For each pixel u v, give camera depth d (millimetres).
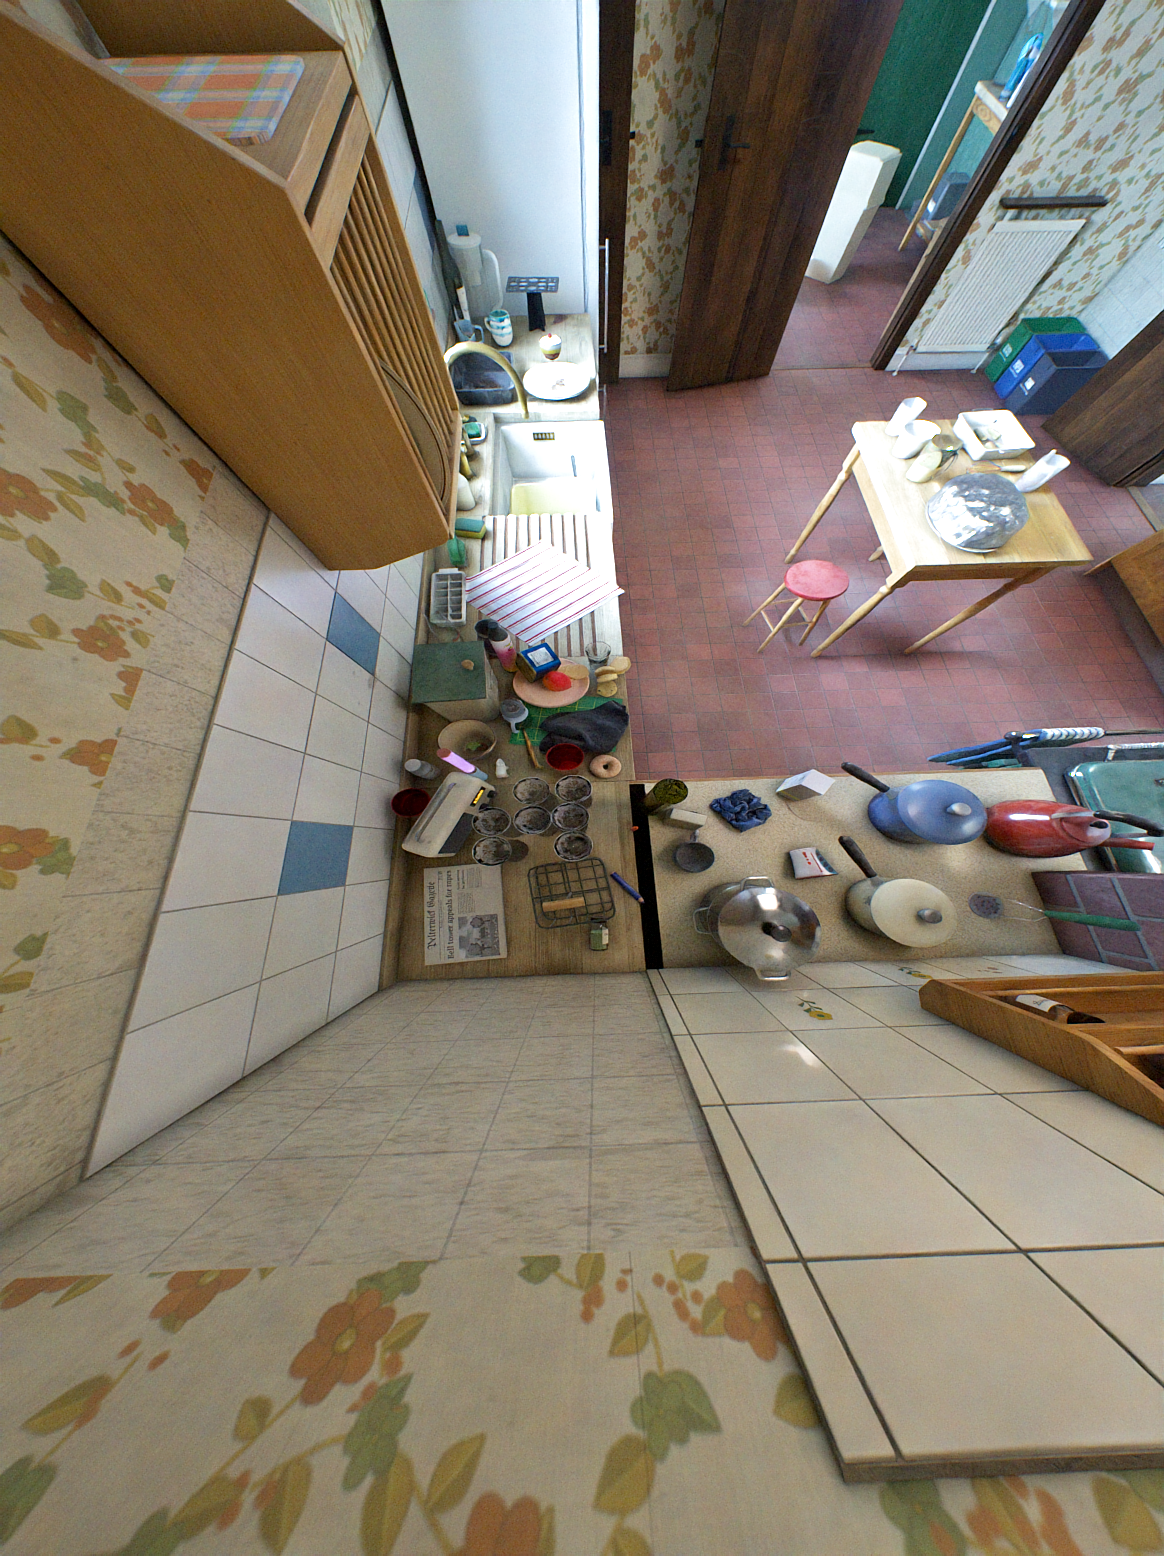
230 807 486
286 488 544
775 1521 154
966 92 3146
